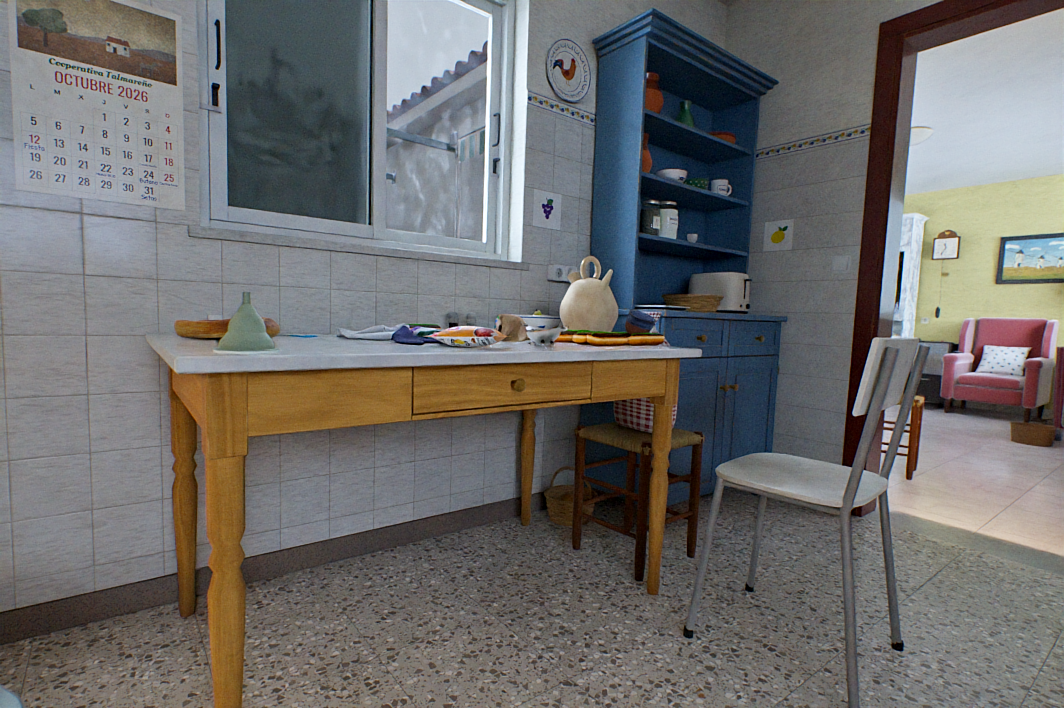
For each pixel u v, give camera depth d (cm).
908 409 135.1
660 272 265.7
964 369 565.7
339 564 178.0
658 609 157.3
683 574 179.6
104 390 138.6
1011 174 545.7
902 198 236.4
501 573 175.8
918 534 222.1
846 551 118.0
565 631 144.6
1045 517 248.2
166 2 139.4
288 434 167.3
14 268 126.3
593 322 171.6
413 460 194.6
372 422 103.4
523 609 154.7
